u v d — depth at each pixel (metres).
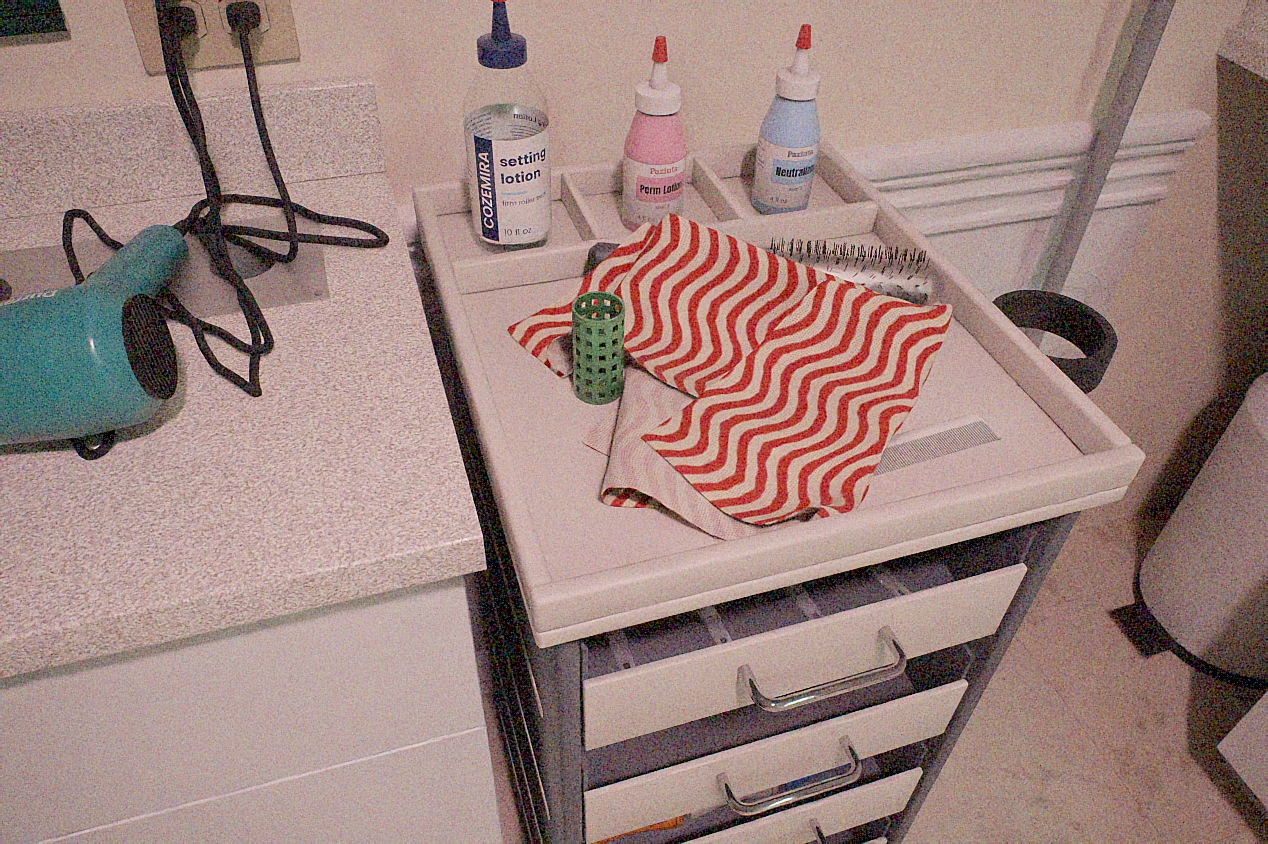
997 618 0.648
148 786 0.600
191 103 0.639
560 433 0.567
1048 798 1.293
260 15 0.693
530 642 0.618
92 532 0.496
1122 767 1.331
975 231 1.093
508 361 0.616
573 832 0.651
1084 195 1.034
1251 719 1.183
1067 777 1.317
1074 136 1.013
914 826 1.259
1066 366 0.638
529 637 0.618
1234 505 1.312
